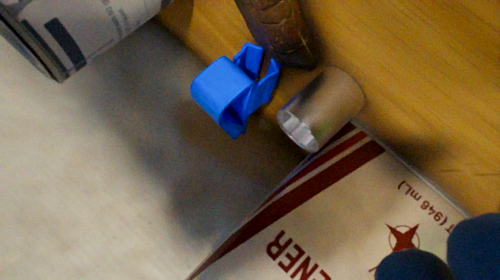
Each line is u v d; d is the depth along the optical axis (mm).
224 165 440
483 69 207
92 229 411
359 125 315
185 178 433
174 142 444
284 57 280
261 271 276
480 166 257
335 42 272
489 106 220
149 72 466
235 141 450
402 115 275
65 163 428
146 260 406
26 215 410
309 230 286
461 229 79
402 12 217
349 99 283
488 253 74
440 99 240
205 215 423
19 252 400
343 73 286
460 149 259
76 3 281
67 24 283
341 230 288
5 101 443
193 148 443
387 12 223
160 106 455
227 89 297
